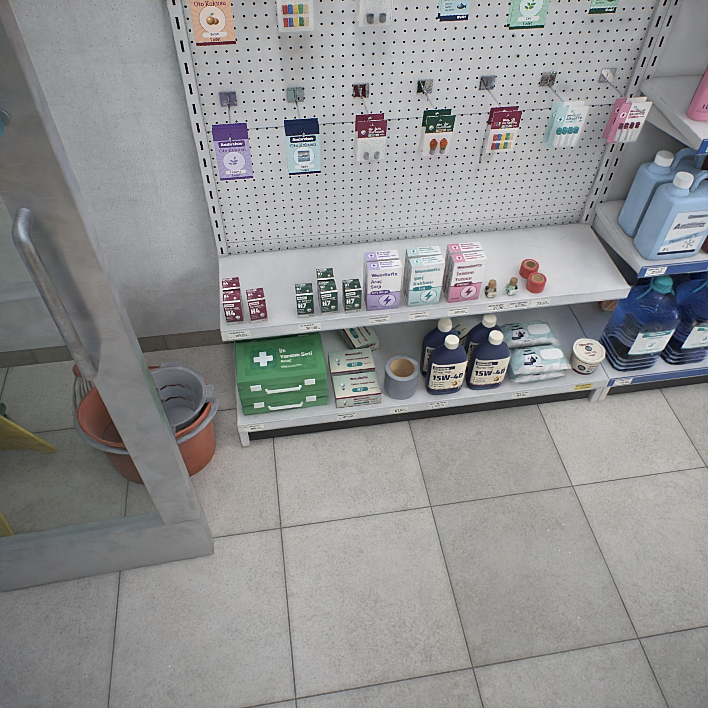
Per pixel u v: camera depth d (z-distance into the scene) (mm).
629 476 1931
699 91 1481
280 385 1808
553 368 1942
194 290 2048
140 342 2190
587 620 1645
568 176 1877
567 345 2098
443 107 1639
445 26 1482
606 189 1926
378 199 1828
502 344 1836
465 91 1615
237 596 1671
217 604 1656
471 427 2042
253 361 1816
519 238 1966
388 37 1479
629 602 1677
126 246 1873
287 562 1734
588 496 1883
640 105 1537
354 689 1528
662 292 1823
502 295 1794
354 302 1707
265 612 1645
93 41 1430
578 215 2002
